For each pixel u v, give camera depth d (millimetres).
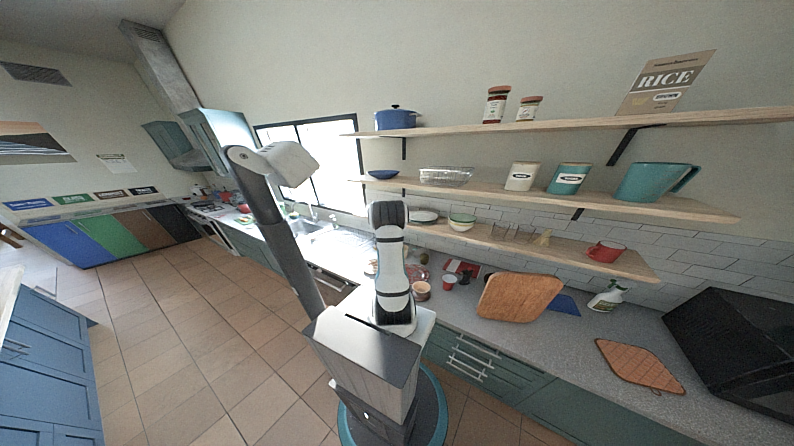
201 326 1772
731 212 691
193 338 1661
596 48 653
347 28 1014
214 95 1987
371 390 463
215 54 1647
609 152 766
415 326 582
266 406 1219
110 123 2618
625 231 861
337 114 1334
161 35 1859
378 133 950
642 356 742
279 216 354
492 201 1106
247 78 1602
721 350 645
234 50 1510
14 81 2084
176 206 3077
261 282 2337
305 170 328
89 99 2446
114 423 1152
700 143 648
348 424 975
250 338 1654
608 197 732
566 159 844
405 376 356
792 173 592
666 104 556
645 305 976
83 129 2482
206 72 1848
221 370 1419
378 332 440
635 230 841
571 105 752
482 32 770
